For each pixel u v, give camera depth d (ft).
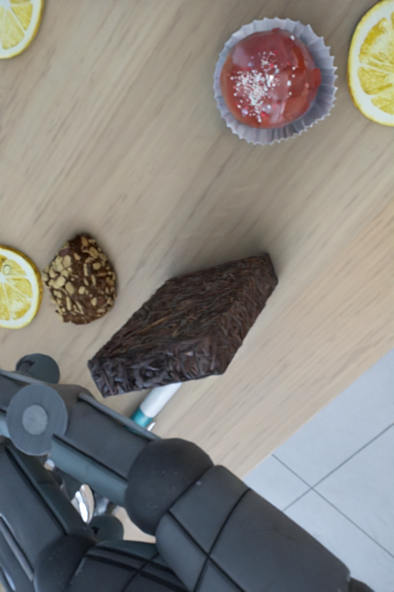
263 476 5.144
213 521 0.528
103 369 0.927
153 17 1.036
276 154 1.058
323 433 4.812
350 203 1.051
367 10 0.936
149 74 1.074
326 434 4.807
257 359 1.220
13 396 0.638
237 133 0.997
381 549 5.055
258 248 1.132
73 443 0.595
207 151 1.093
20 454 0.666
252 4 0.982
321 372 1.187
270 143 0.982
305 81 0.901
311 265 1.113
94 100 1.122
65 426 0.600
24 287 1.315
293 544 0.522
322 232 1.085
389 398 4.529
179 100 1.075
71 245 1.208
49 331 1.353
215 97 0.996
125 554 0.545
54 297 1.250
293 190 1.073
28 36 1.101
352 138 1.011
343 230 1.072
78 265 1.209
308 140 1.033
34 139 1.189
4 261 1.305
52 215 1.240
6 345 1.406
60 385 0.634
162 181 1.141
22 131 1.191
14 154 1.215
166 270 1.208
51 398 0.608
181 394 1.308
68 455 0.594
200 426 1.324
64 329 1.338
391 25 0.921
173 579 0.523
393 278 1.077
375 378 4.504
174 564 0.529
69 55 1.105
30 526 0.598
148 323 0.997
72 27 1.084
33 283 1.303
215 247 1.158
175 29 1.032
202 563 0.513
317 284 1.123
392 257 1.063
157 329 0.952
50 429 0.604
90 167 1.175
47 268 1.235
